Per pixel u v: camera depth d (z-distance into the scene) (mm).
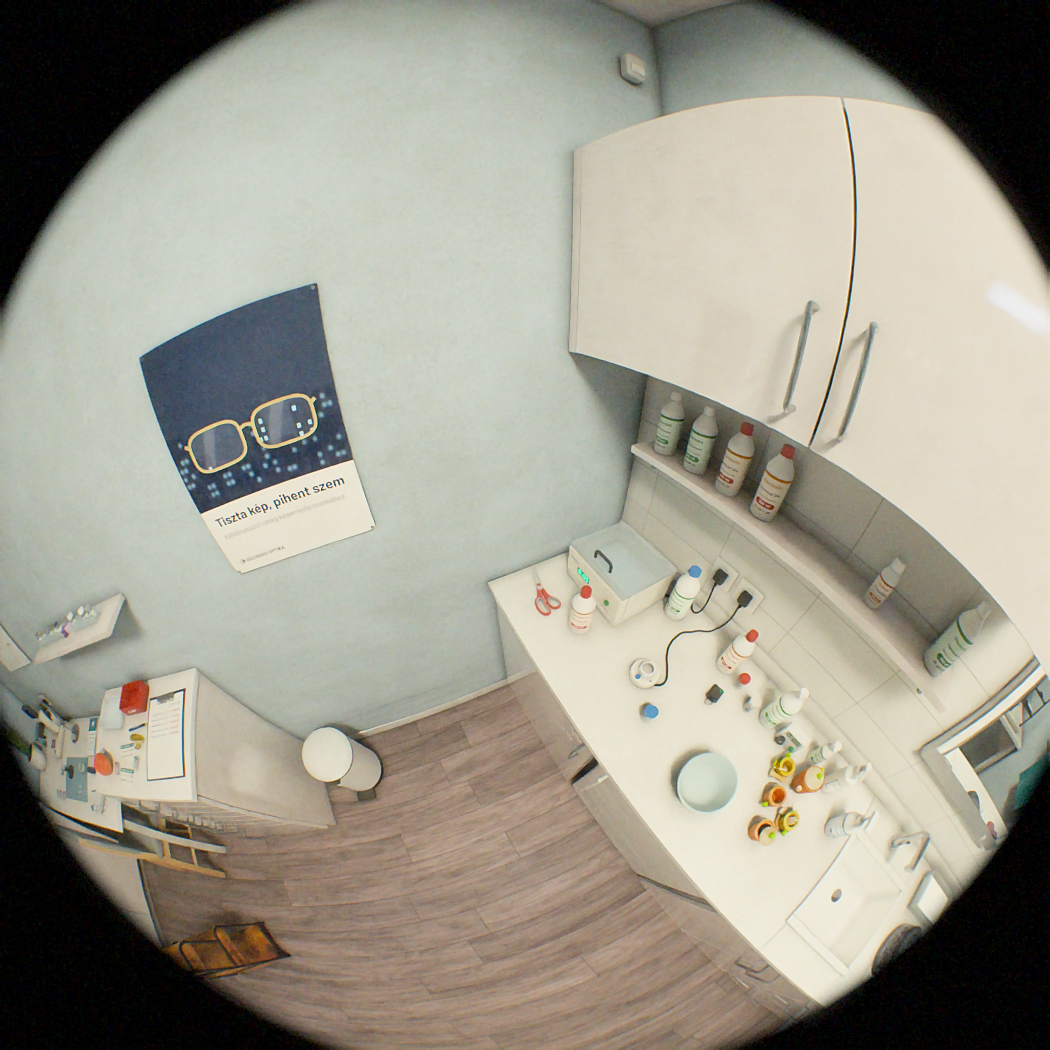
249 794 525
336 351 483
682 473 749
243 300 328
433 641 1096
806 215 173
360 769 970
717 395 421
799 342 253
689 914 381
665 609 929
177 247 178
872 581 426
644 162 303
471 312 566
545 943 510
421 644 1074
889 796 264
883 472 226
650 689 742
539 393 755
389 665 1057
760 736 586
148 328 224
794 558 509
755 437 634
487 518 900
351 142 236
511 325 622
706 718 657
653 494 1022
